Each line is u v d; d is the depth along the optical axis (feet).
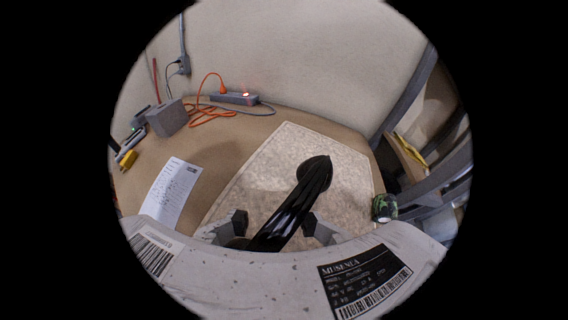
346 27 0.407
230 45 0.698
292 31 0.566
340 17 0.338
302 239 0.387
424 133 0.787
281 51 0.763
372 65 0.613
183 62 0.679
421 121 0.715
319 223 0.218
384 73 0.612
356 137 1.134
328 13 0.335
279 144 0.752
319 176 0.304
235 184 0.496
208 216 0.355
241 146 0.689
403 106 0.670
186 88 1.204
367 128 1.195
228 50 0.751
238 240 0.261
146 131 0.531
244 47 0.735
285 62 0.860
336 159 0.769
